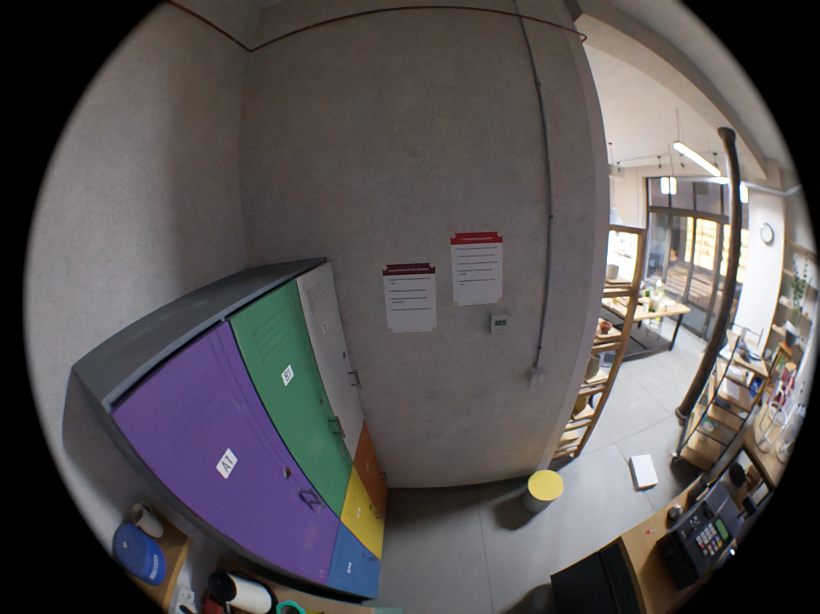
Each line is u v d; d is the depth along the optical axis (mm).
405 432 1283
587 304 1011
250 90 649
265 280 594
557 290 988
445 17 549
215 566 270
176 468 171
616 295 1089
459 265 956
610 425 1802
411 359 1107
